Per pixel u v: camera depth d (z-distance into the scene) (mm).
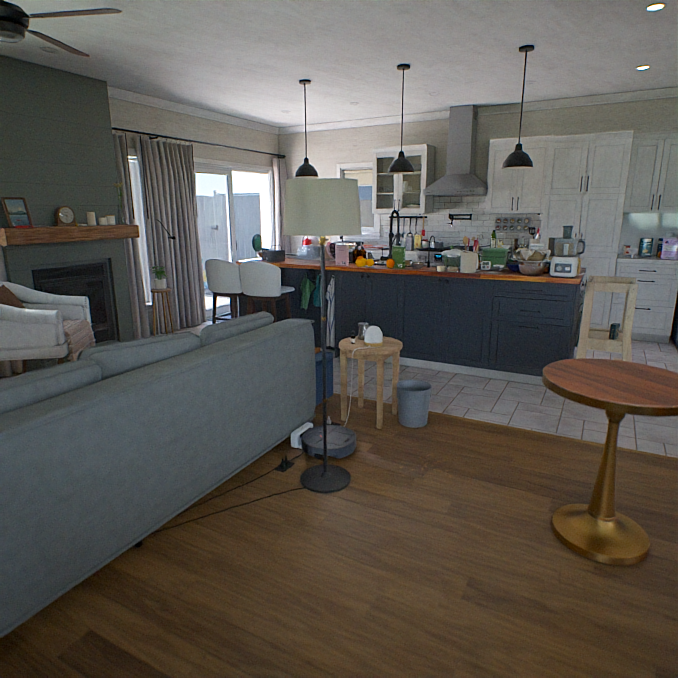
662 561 2068
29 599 1702
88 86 4744
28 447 1639
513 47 3962
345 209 2229
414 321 4493
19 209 4236
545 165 5768
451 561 2076
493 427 3354
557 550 2139
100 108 4877
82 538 1858
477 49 4005
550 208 5598
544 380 2101
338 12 3242
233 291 5169
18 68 4184
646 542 2132
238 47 3919
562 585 1940
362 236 7432
